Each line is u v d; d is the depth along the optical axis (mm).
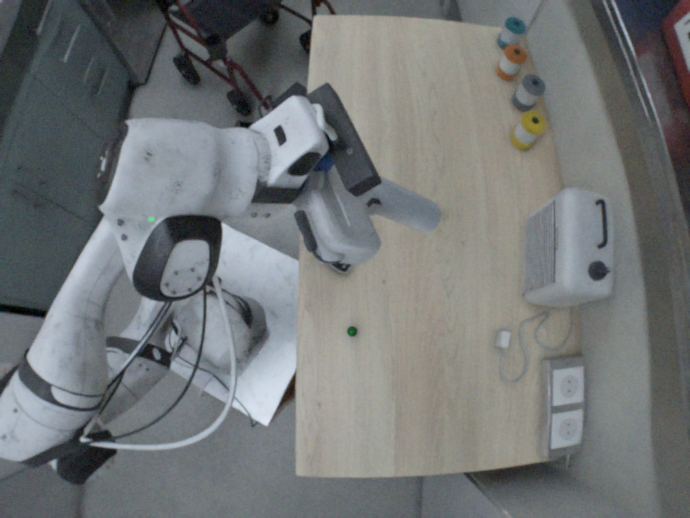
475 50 1010
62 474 407
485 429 774
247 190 331
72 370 345
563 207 678
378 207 469
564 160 904
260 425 1471
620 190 676
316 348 818
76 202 1388
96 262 395
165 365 611
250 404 973
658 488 514
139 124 267
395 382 801
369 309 838
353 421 782
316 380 802
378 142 931
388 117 949
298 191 356
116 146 255
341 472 755
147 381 588
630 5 355
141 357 579
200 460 1428
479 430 774
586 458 725
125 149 254
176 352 630
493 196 900
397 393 796
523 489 749
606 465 649
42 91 1092
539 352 813
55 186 1236
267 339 1005
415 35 1019
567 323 828
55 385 328
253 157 327
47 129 1148
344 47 1005
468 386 798
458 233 878
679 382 495
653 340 566
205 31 1340
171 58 1903
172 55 1909
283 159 332
